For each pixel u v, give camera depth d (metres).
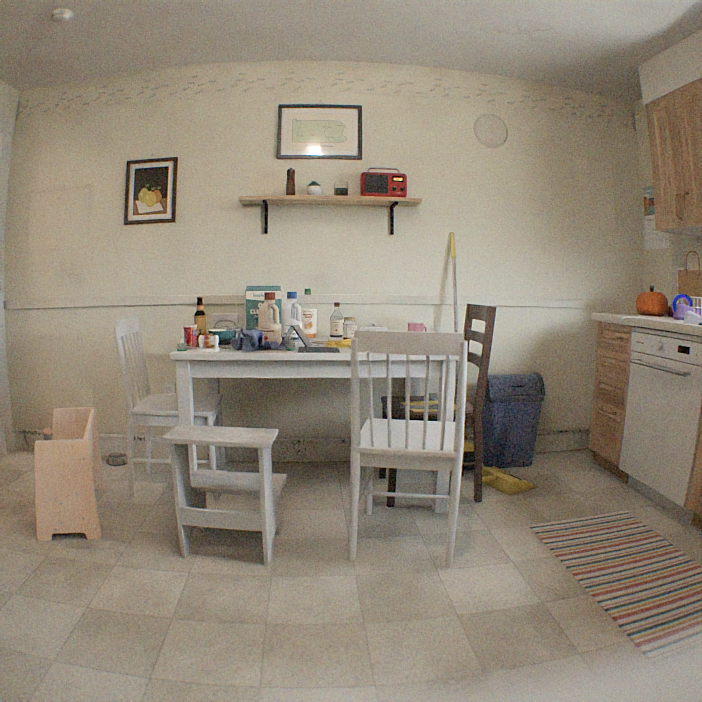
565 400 3.138
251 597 1.598
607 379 2.641
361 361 2.227
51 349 2.904
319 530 2.142
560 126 2.936
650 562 1.633
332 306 2.983
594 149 2.965
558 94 2.910
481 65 2.750
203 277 2.919
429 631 1.406
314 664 1.255
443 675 1.189
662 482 2.042
